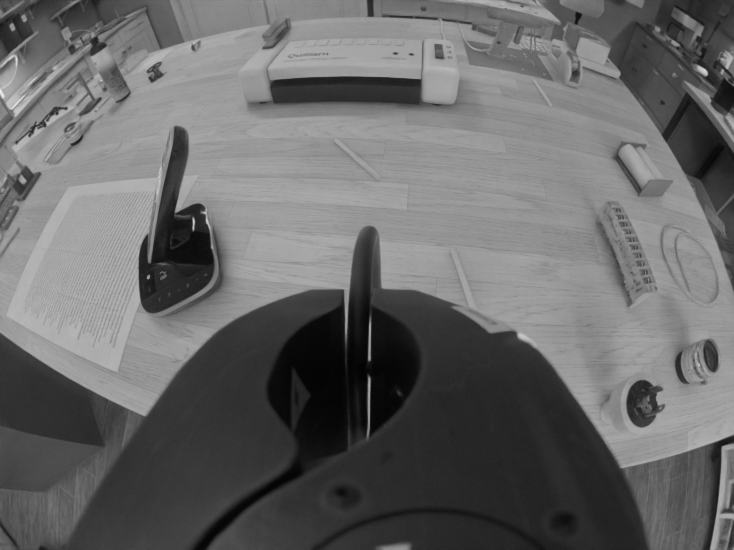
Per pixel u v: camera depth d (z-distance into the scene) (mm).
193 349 301
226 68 607
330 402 86
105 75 528
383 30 661
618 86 564
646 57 1337
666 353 268
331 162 417
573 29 544
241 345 56
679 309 292
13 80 1023
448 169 404
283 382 57
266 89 470
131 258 359
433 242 351
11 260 382
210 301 326
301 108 488
